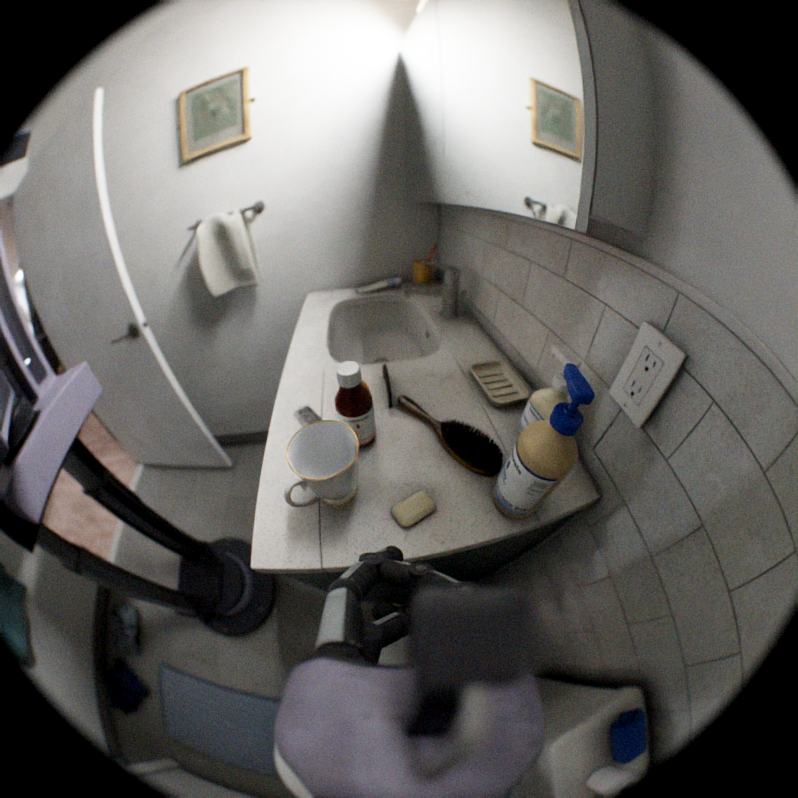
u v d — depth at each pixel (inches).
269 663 24.24
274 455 15.67
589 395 7.23
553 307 15.29
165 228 24.57
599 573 11.18
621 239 8.38
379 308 36.32
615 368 10.86
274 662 24.54
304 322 29.46
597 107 3.16
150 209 21.46
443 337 25.55
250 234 28.48
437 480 14.18
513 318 20.71
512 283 19.64
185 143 16.44
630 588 8.22
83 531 32.17
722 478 4.25
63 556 7.72
